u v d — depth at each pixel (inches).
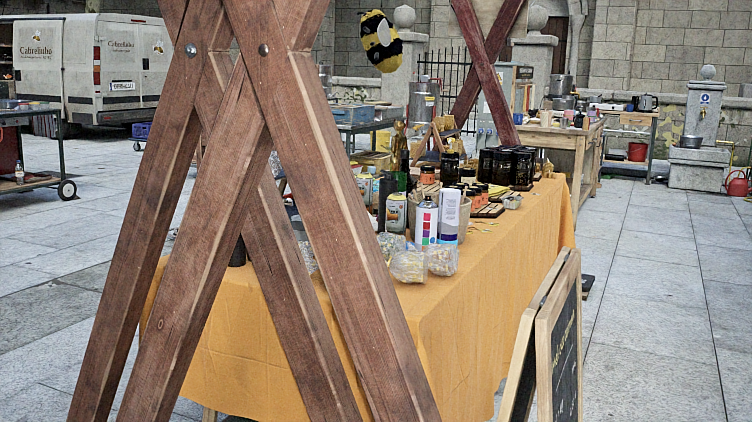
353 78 432.45
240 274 66.10
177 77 55.76
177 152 57.62
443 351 63.91
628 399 102.33
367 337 42.67
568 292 50.85
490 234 85.45
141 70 394.74
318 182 41.89
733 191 281.04
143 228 61.00
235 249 67.82
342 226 41.79
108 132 431.80
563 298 48.34
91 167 295.84
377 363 42.75
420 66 427.55
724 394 104.55
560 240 140.42
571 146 200.48
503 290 87.15
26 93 384.94
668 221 228.00
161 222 61.33
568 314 52.59
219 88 54.13
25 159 312.18
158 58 406.77
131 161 316.16
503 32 137.66
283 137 42.33
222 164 44.85
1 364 105.95
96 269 155.53
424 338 58.61
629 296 149.96
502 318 88.60
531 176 119.07
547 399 42.25
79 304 133.32
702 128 296.81
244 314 64.19
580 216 231.05
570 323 53.79
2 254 164.03
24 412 91.94
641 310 141.21
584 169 243.21
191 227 47.18
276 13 40.87
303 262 56.96
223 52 55.43
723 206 258.14
